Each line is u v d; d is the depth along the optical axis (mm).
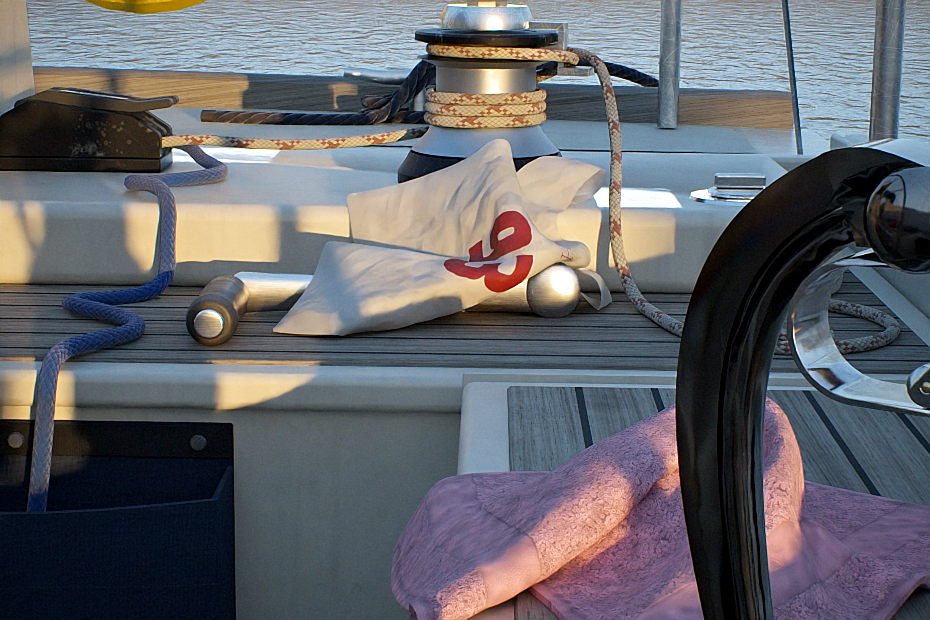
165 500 1311
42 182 1673
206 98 2453
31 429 1300
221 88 2448
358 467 1308
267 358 1317
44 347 1342
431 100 1673
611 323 1447
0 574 1230
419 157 1670
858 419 1172
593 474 887
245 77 2448
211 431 1299
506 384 1265
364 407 1288
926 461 1081
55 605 1232
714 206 1578
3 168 1745
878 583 842
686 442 316
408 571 953
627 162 1866
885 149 288
